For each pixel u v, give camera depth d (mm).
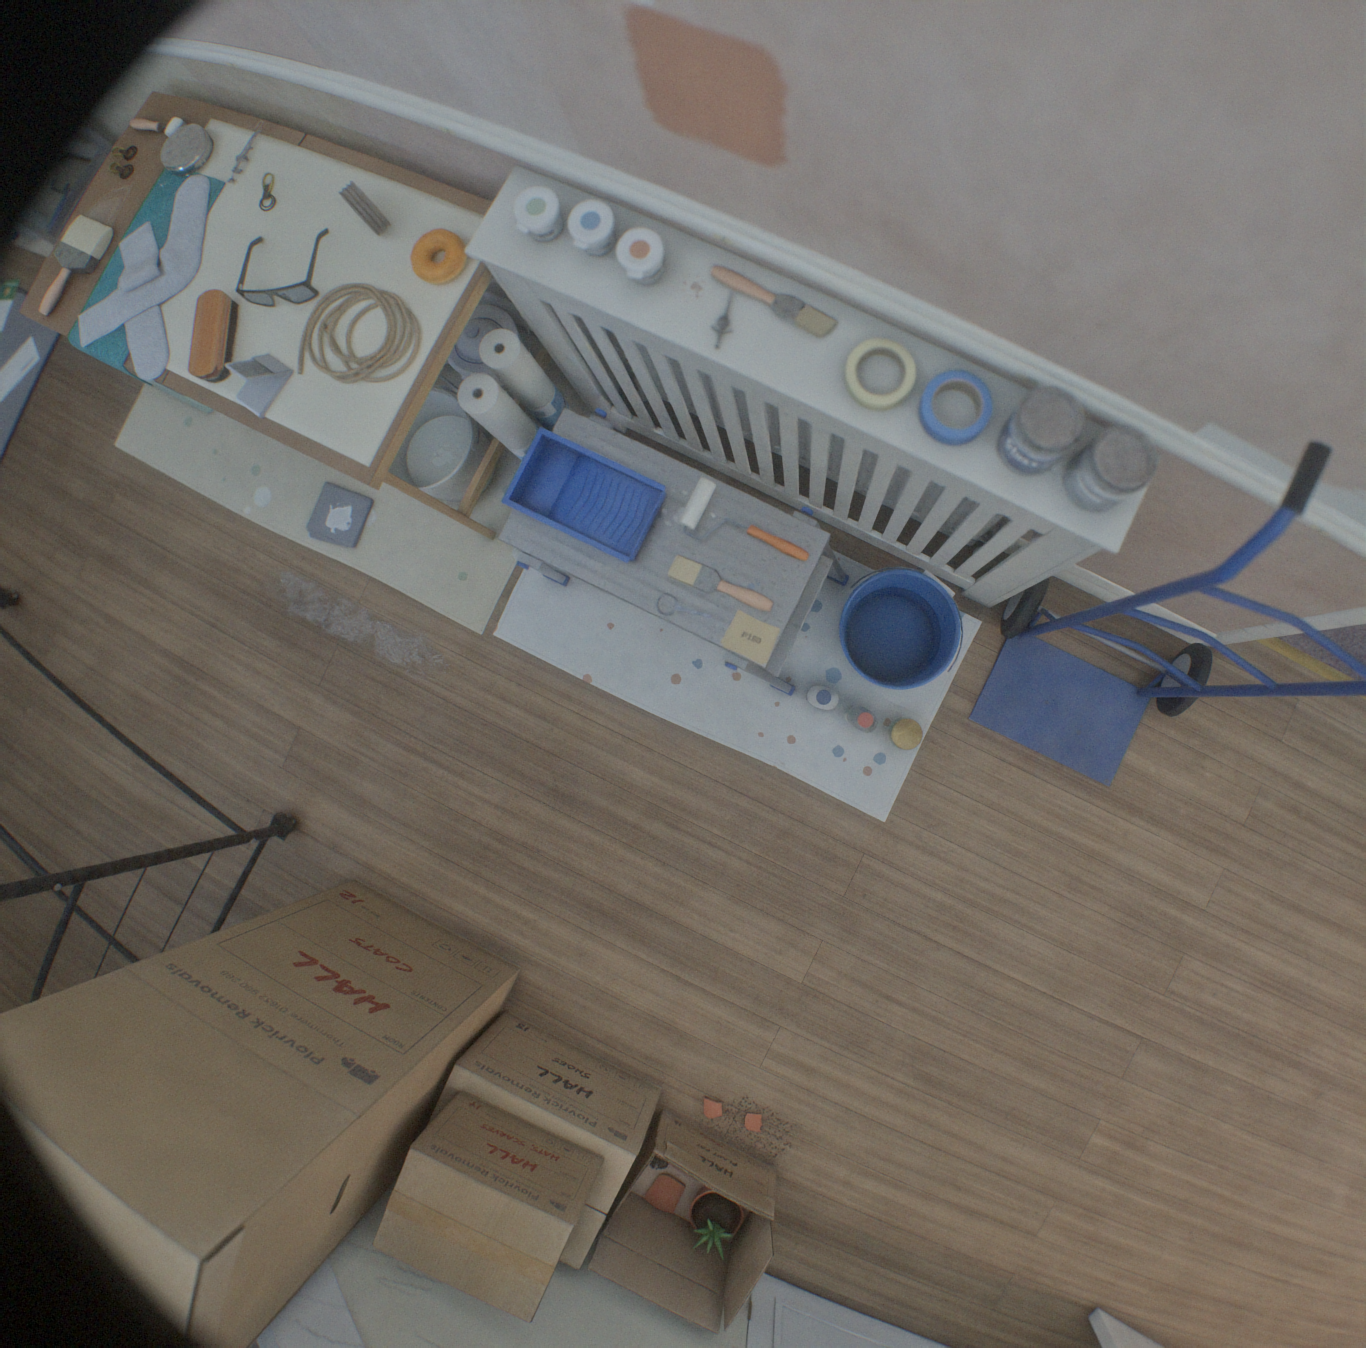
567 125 1081
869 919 2019
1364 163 580
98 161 1845
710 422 1627
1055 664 2038
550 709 2042
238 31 1107
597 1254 1697
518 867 2025
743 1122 1997
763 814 2031
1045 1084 2001
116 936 2014
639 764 2036
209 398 1328
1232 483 1167
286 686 2045
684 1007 2010
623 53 877
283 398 1326
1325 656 2047
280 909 1687
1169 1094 1998
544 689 2044
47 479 2071
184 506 2066
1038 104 699
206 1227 851
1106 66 622
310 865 2024
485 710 2042
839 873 2024
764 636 1541
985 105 731
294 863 2025
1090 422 1232
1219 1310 1969
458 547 2057
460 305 1334
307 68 1161
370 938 1776
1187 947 2015
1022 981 2012
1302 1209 1982
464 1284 1410
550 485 1553
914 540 1771
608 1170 1670
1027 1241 1982
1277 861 2024
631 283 1242
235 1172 966
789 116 873
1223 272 794
